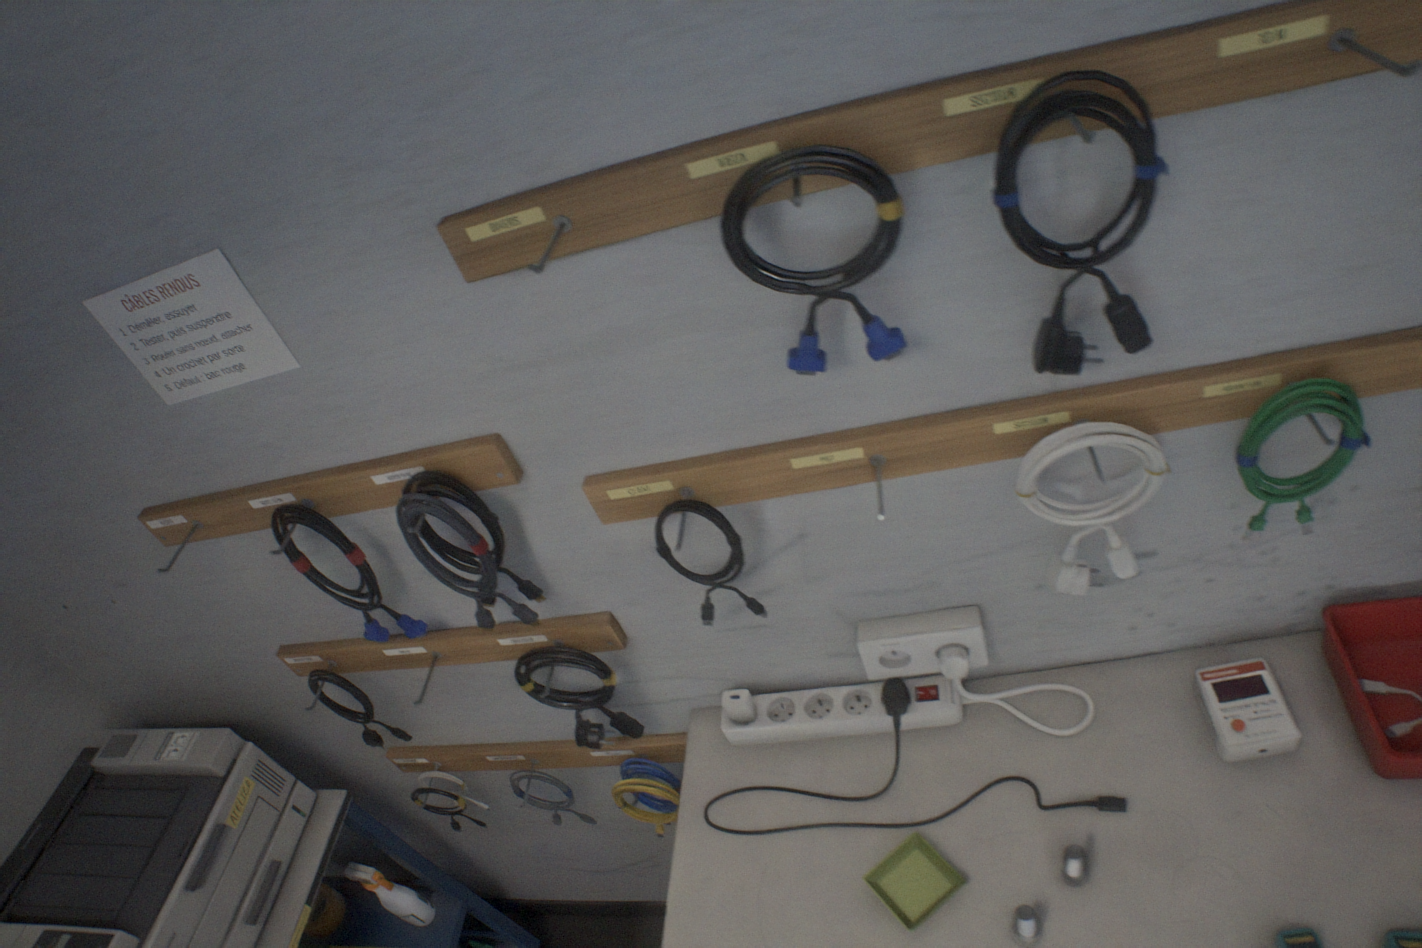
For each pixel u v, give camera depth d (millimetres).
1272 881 795
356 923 1590
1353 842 795
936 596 995
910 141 612
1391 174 599
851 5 570
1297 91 568
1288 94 570
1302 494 749
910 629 1001
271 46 620
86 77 646
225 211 727
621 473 892
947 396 795
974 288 714
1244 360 723
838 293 670
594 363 809
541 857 1700
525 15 594
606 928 1875
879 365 779
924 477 868
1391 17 510
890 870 937
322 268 762
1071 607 988
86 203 731
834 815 1017
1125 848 871
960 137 605
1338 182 609
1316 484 749
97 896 1062
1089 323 724
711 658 1123
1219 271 674
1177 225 652
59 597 1223
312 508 965
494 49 613
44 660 1346
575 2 585
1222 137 598
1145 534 894
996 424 783
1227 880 810
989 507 888
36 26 620
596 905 1853
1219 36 531
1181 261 673
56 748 1337
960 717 1048
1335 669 905
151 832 1121
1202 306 699
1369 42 521
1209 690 938
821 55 596
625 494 894
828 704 1112
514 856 1715
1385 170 598
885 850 963
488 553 897
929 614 1008
